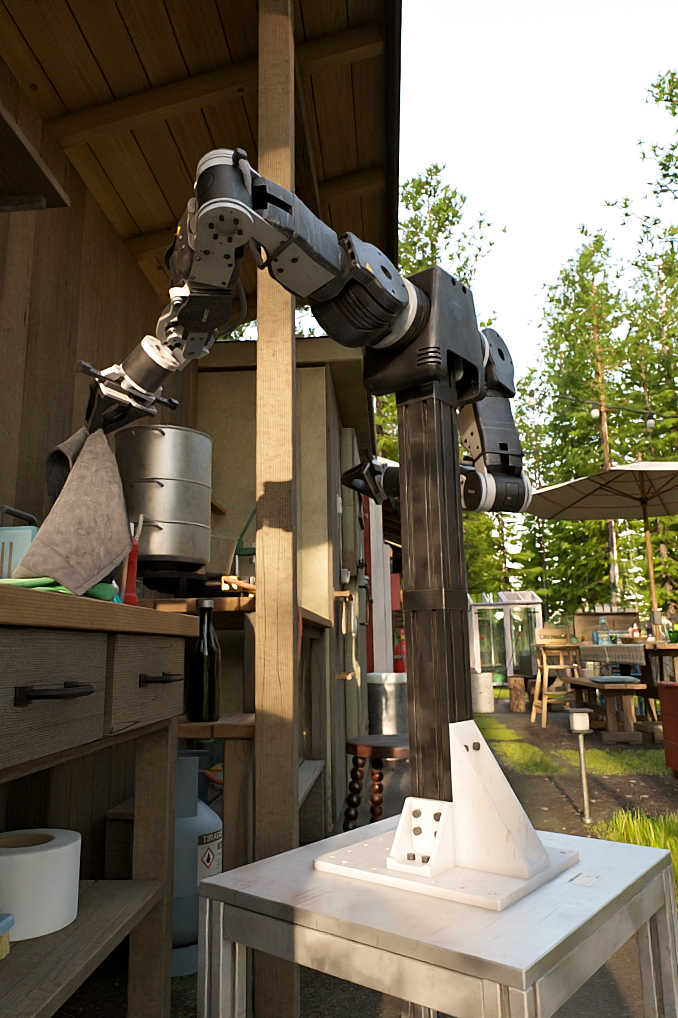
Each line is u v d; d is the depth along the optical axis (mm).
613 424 34482
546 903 747
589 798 3559
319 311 882
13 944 933
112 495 945
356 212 2806
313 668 3002
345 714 3711
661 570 21114
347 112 2282
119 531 935
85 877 2009
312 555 3211
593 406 4018
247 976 1314
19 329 1740
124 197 2378
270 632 1333
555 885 803
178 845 1706
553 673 11333
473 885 776
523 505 1041
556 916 710
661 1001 888
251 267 2975
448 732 879
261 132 1544
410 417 983
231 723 1392
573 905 740
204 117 2171
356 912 730
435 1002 640
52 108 1970
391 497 1346
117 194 2358
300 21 1918
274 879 840
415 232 23375
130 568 1260
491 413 1070
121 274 2438
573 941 673
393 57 2027
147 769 1220
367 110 2298
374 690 4979
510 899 747
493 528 22769
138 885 1158
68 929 977
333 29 1970
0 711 663
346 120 2315
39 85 1891
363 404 3973
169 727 1232
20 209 1459
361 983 689
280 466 1395
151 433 1872
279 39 1587
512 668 13539
